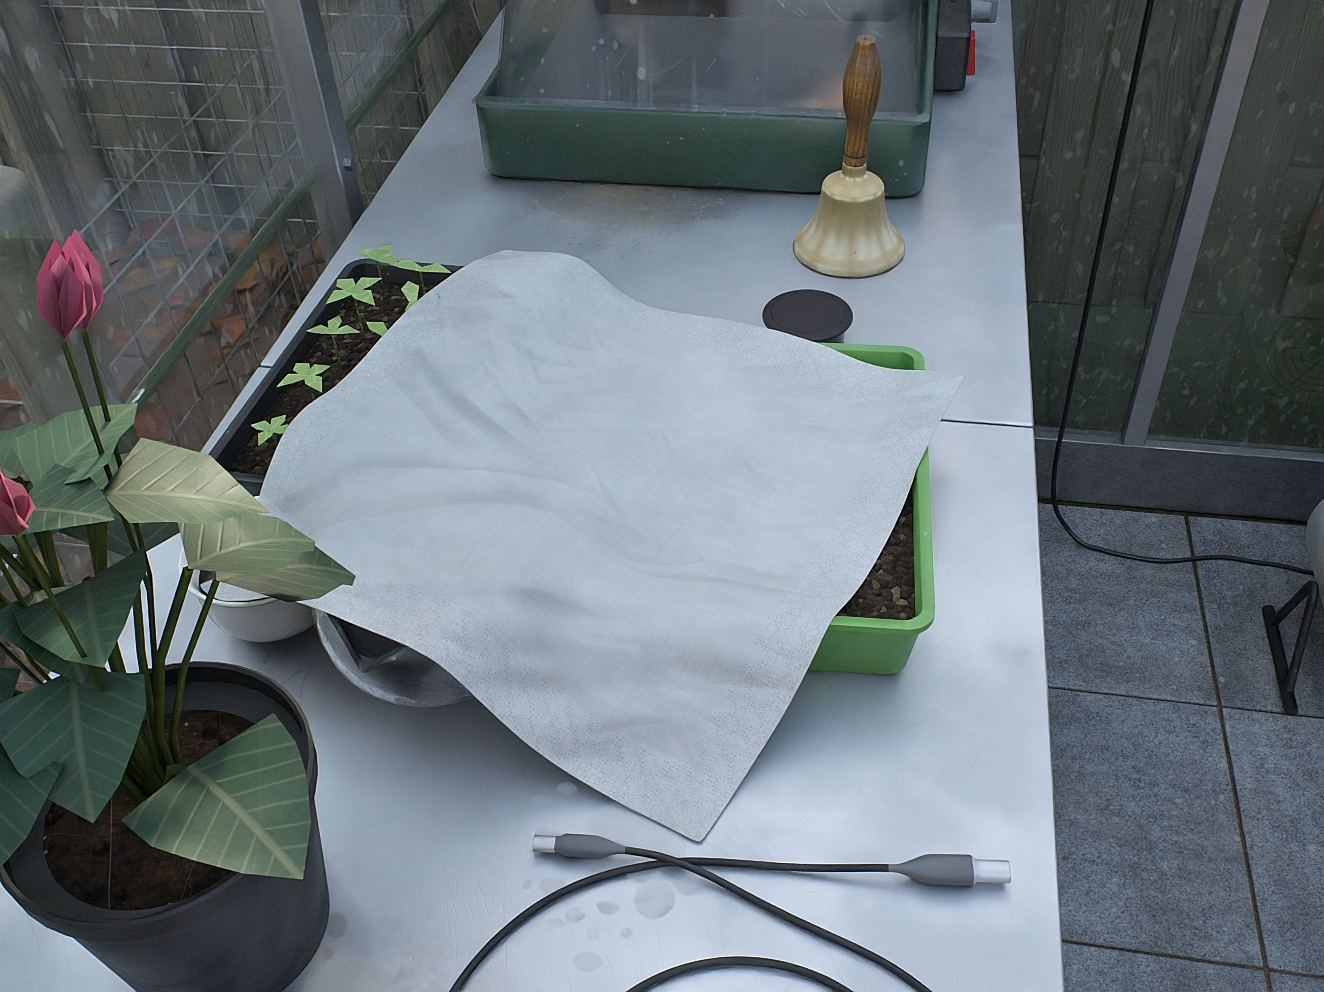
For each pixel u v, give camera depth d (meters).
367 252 0.831
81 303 0.360
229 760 0.405
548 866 0.568
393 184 1.042
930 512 0.654
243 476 0.700
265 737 0.408
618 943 0.539
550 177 1.028
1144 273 1.901
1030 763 0.597
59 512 0.377
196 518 0.391
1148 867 1.478
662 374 0.754
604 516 0.658
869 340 0.851
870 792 0.589
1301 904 1.435
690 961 0.532
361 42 1.845
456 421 0.699
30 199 0.805
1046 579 1.822
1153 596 1.788
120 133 2.029
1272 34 1.608
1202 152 1.533
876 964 0.527
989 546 0.703
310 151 1.000
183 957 0.470
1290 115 1.672
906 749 0.606
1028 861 0.559
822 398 0.743
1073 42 1.660
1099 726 1.628
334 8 1.817
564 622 0.599
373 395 0.720
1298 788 1.547
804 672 0.595
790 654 0.597
